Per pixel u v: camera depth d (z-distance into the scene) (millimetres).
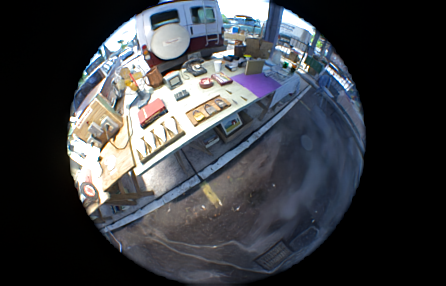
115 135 493
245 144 1280
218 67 729
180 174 1132
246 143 1285
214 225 860
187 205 969
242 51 894
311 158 1128
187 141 491
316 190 901
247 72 709
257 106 1568
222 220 887
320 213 710
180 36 1040
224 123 1280
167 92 668
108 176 365
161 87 708
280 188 1003
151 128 526
